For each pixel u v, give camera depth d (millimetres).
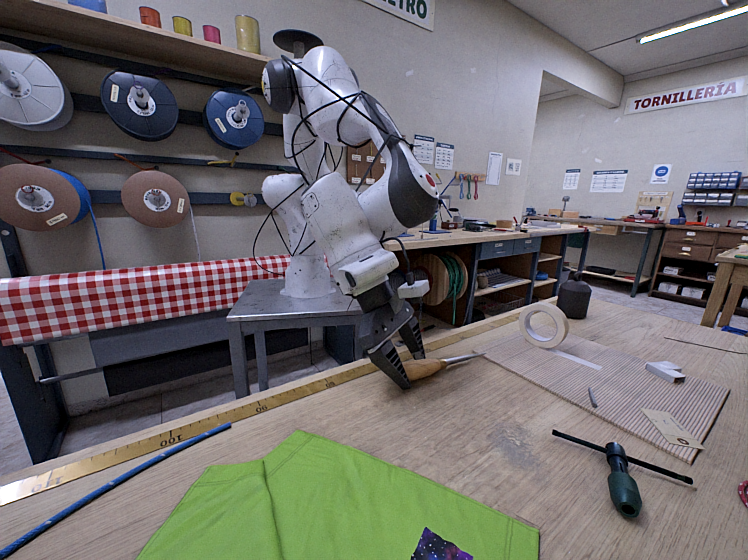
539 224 3021
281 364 2094
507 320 720
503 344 595
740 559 247
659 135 3864
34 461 1190
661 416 404
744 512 286
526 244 2533
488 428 382
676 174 3784
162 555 234
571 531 265
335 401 424
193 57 1379
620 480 289
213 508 269
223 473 307
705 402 437
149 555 234
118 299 1221
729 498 299
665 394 453
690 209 3724
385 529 260
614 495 282
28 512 269
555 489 304
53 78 1122
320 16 1778
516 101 2932
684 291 3588
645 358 564
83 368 1538
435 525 264
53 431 1387
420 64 2234
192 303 1375
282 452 334
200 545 240
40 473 305
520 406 424
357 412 404
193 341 1502
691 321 3058
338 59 571
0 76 972
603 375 498
